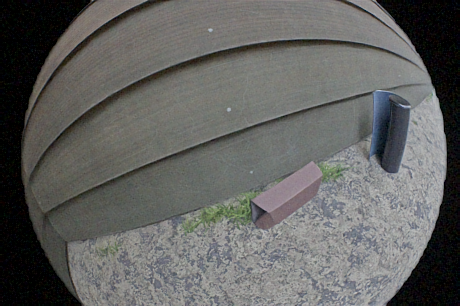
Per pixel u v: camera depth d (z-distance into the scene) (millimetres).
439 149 215
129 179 290
